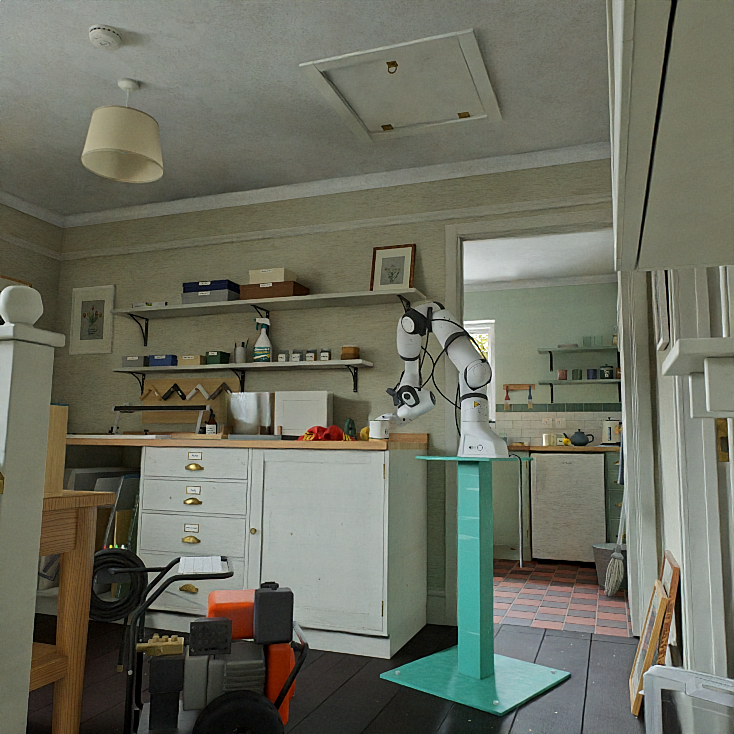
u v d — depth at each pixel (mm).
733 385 822
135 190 3944
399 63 2599
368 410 3553
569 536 4971
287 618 1799
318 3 2252
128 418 4092
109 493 1571
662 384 2681
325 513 2872
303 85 2767
